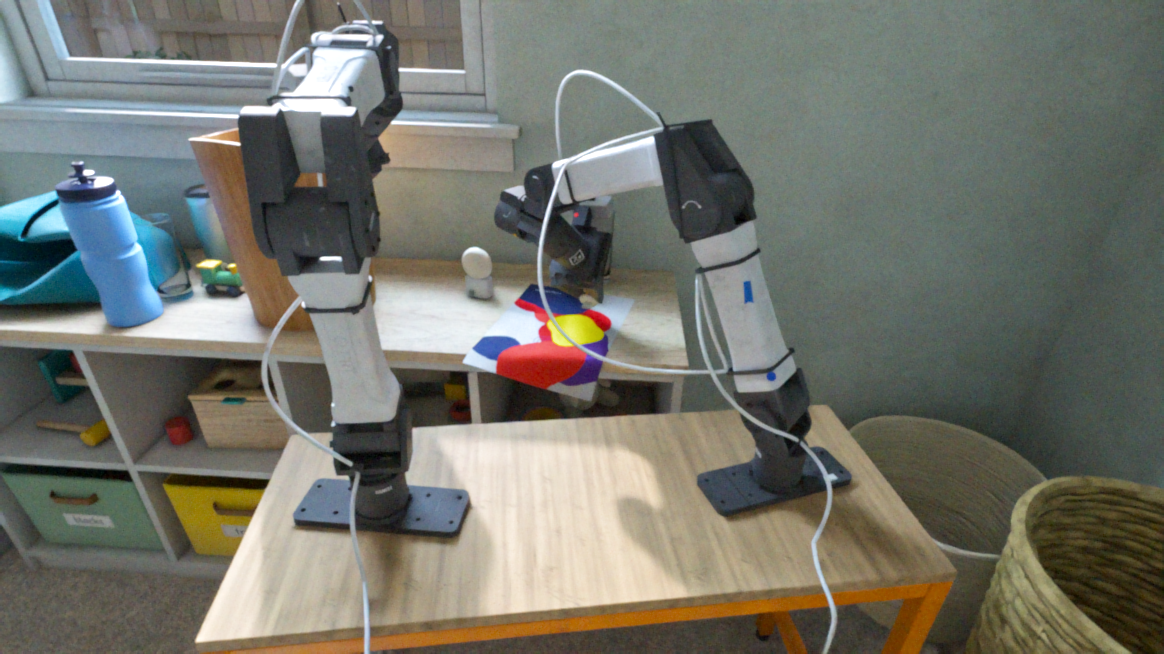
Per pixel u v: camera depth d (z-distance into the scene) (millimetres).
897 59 1064
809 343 1353
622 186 756
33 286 1012
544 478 798
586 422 904
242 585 646
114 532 1269
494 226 1262
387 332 1015
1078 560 942
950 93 1085
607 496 773
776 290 1295
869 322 1319
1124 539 916
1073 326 1267
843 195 1187
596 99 1127
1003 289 1263
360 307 569
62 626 1206
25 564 1331
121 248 960
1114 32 1024
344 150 496
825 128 1127
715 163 709
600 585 657
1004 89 1077
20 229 1036
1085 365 1230
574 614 637
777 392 709
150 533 1264
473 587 651
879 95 1094
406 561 678
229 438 1168
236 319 1041
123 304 989
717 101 1116
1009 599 810
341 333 583
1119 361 1148
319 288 549
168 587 1290
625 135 1155
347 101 531
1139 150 1113
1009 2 1012
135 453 1141
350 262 532
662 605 647
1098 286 1207
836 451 860
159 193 1270
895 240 1225
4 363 1219
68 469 1349
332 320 572
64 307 1063
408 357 973
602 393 1320
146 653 1163
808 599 676
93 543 1291
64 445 1178
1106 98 1074
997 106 1091
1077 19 1018
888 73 1076
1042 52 1045
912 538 725
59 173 1261
